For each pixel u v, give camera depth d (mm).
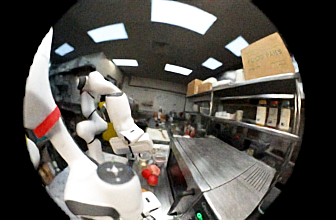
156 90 4984
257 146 1087
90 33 851
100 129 445
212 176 163
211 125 3371
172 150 405
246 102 2090
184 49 1837
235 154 274
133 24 1009
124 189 74
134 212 75
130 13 685
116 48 1860
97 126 422
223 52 1429
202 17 676
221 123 2765
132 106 375
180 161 278
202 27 923
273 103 218
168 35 1383
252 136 1529
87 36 903
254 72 306
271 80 175
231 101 2851
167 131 1627
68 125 1707
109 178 75
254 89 400
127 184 82
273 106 914
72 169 71
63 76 1396
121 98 247
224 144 410
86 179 61
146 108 5005
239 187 91
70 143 91
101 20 620
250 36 491
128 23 954
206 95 1108
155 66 3222
